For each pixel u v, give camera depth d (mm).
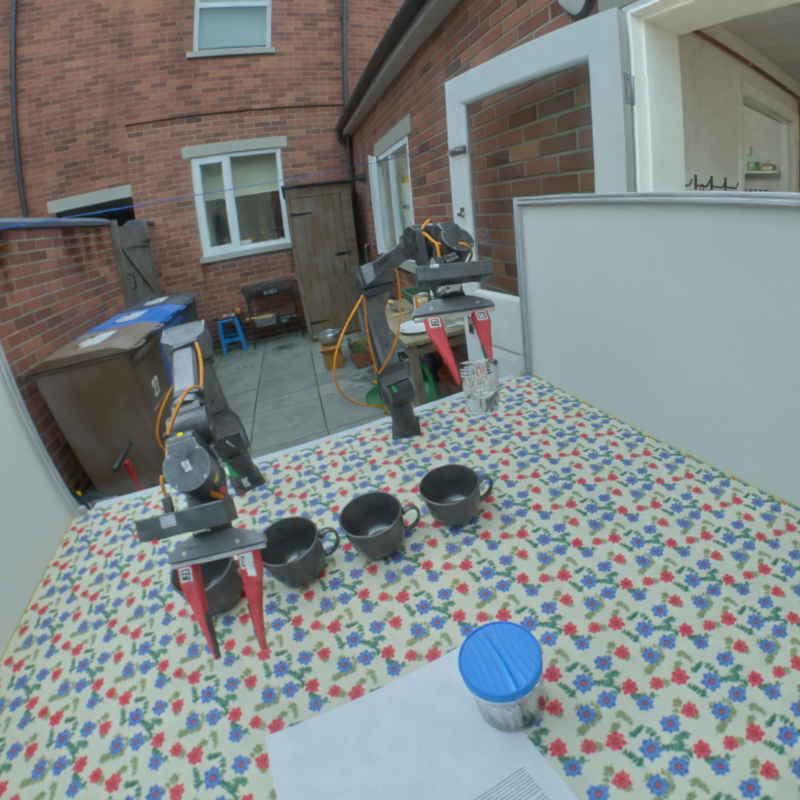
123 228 2487
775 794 181
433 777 235
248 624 385
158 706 222
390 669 363
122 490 1385
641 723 292
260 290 4046
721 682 324
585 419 981
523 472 787
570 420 981
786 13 1233
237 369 3495
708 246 669
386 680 347
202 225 3738
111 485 1340
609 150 1036
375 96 3139
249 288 3950
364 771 229
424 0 1691
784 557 490
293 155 4256
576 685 350
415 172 2634
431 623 440
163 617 347
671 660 368
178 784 151
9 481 318
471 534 617
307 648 372
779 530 547
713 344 701
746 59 1581
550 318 1122
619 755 259
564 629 432
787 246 547
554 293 1081
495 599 485
